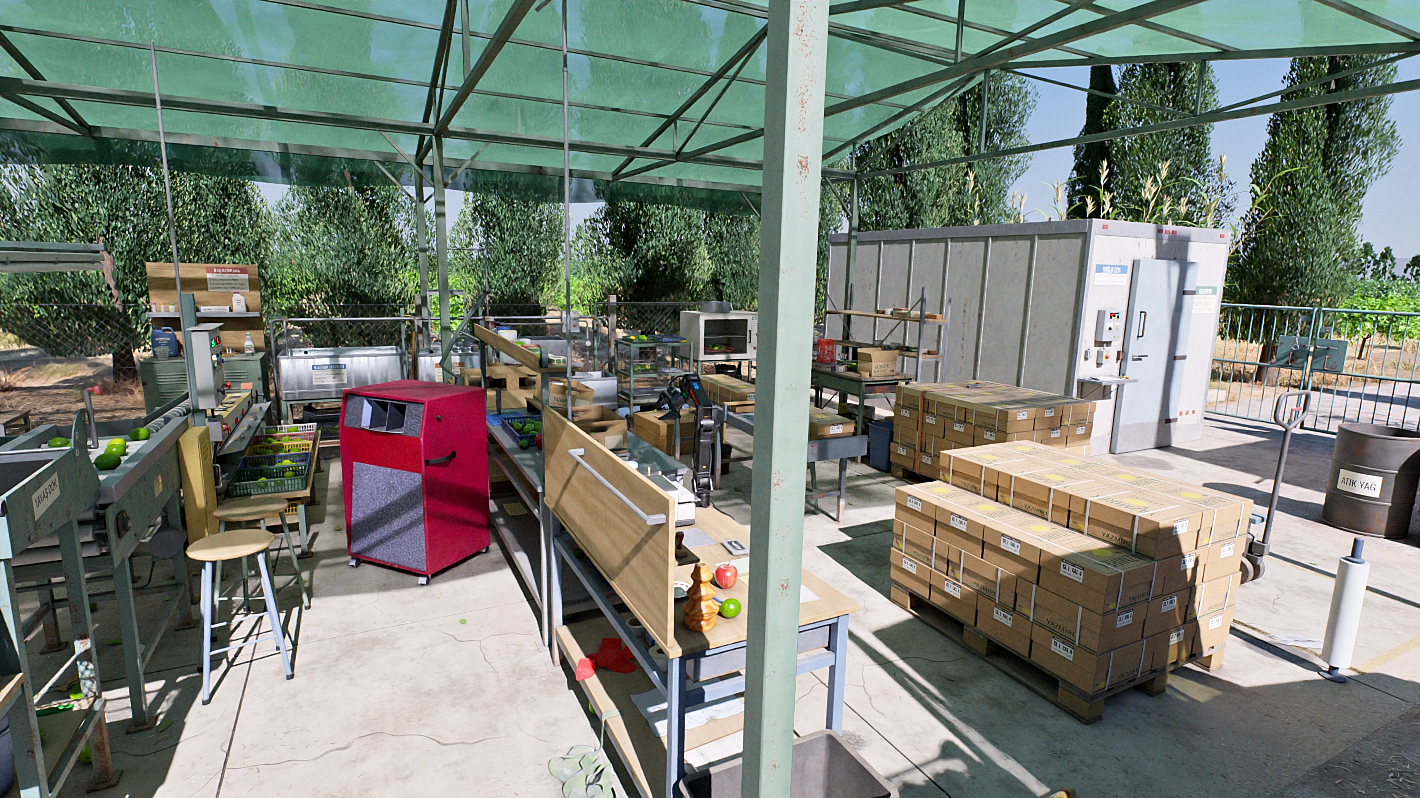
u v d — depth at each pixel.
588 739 2.697
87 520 2.439
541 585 3.318
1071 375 6.929
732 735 2.431
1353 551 3.145
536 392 4.732
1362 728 2.882
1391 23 3.644
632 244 11.584
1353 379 13.463
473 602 3.766
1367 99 11.068
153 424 4.257
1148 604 2.901
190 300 3.673
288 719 2.770
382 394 3.932
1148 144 12.960
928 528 3.590
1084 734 2.800
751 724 1.448
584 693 2.987
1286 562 4.584
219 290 6.936
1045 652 3.005
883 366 6.702
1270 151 11.623
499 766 2.539
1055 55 5.762
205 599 2.834
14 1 4.559
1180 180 12.741
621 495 1.988
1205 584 3.083
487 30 5.350
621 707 2.579
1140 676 2.984
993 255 7.692
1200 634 3.154
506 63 5.836
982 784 2.510
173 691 2.930
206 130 6.814
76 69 5.465
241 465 4.728
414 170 7.791
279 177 7.436
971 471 3.704
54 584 2.546
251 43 5.281
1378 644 3.562
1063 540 3.081
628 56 5.898
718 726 2.486
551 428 2.884
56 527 2.010
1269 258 11.810
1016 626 3.127
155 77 3.472
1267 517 4.111
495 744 2.655
